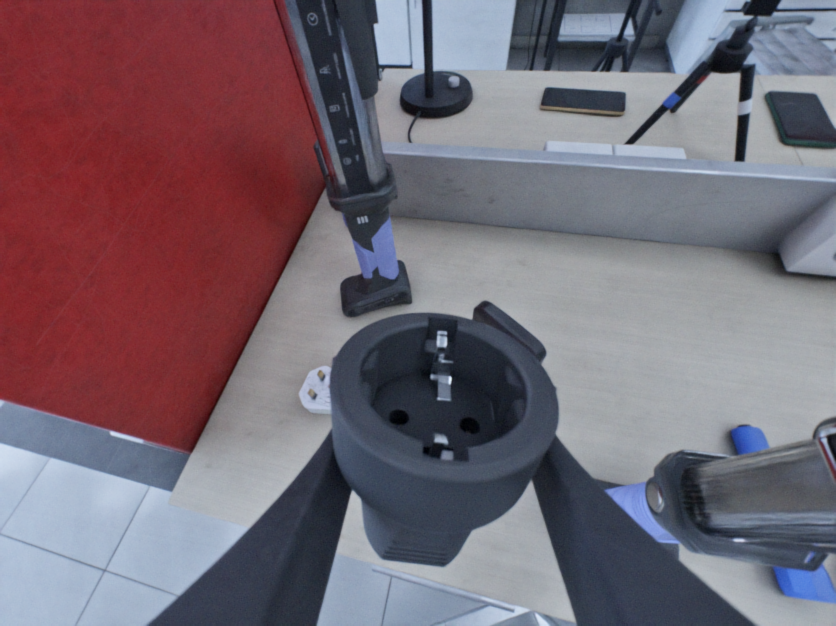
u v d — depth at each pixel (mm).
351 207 305
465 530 72
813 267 405
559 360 400
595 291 443
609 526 60
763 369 375
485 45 2232
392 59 2475
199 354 374
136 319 298
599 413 366
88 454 512
